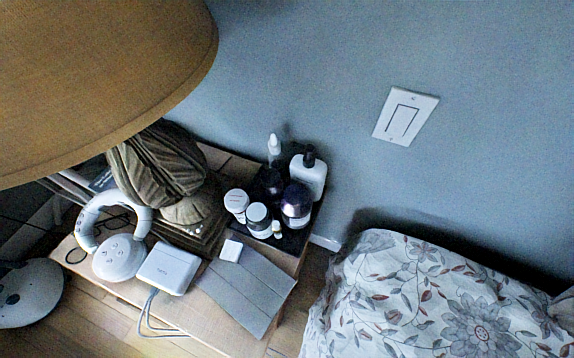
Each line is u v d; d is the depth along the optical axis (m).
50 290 1.046
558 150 0.335
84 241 0.518
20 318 0.975
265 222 0.495
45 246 1.252
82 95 0.160
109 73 0.164
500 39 0.258
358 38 0.316
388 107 0.379
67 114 0.159
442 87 0.326
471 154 0.399
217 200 0.551
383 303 0.490
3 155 0.155
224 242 0.563
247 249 0.542
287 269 0.530
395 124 0.400
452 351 0.438
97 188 0.585
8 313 0.951
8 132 0.149
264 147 0.650
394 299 0.491
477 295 0.479
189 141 0.420
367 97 0.387
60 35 0.140
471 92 0.316
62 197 1.271
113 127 0.179
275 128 0.557
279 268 0.520
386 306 0.487
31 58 0.137
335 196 0.727
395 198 0.604
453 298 0.481
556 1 0.220
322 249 1.217
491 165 0.402
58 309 1.103
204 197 0.530
